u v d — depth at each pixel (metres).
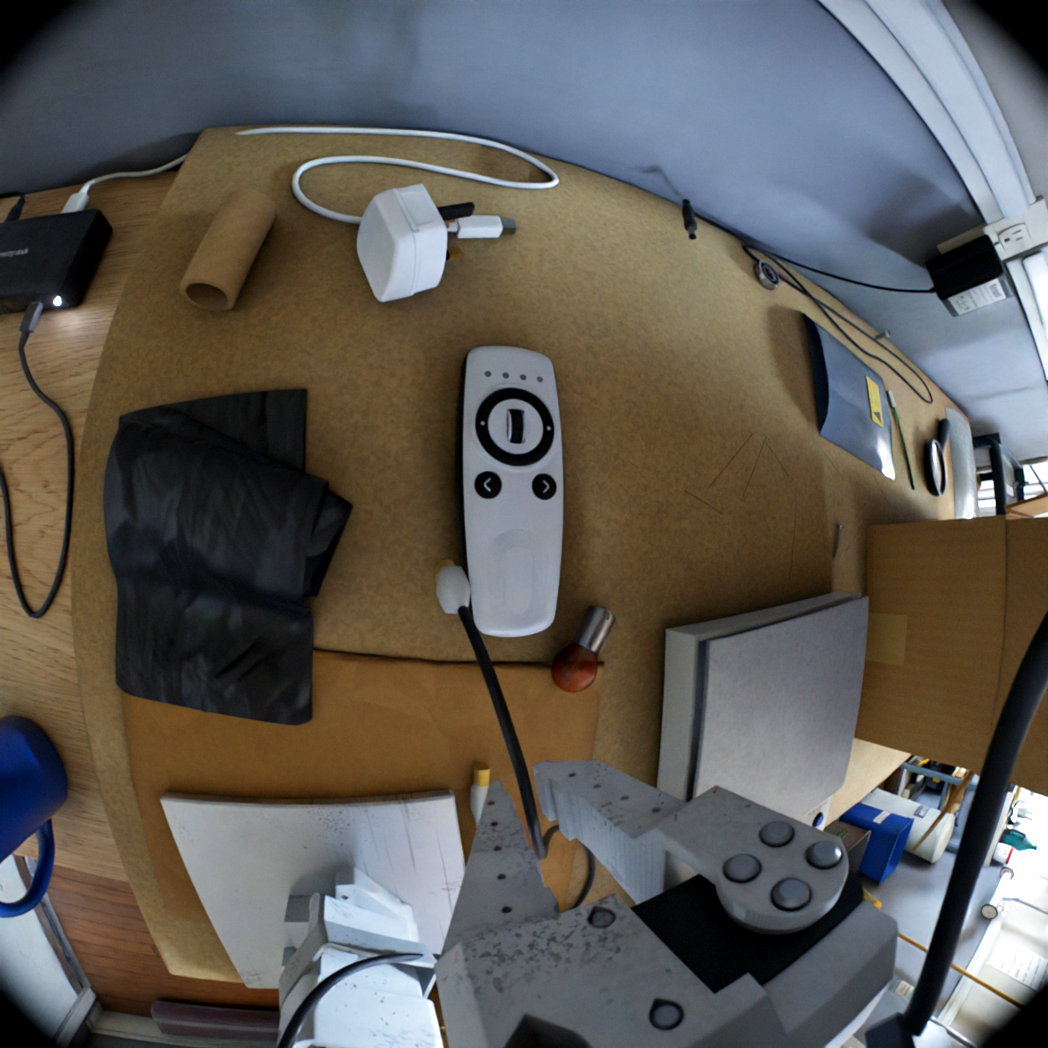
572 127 0.213
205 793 0.152
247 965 0.131
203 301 0.162
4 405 0.143
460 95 0.184
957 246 0.204
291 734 0.172
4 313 0.134
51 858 0.110
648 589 0.239
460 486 0.191
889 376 0.389
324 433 0.189
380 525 0.195
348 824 0.167
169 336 0.161
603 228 0.250
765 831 0.052
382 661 0.190
